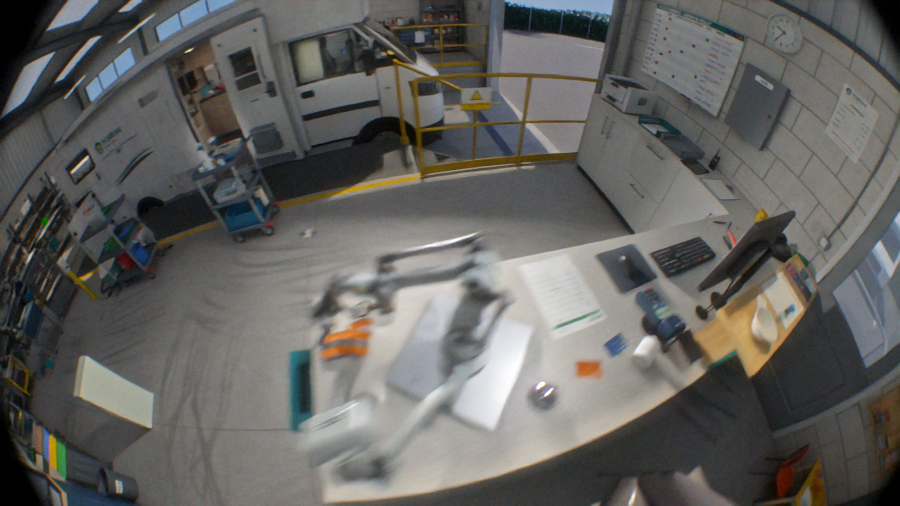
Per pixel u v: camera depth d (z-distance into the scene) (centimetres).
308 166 307.1
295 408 73.9
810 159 79.9
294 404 74.7
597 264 102.4
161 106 191.5
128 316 165.7
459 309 53.9
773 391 118.7
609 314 89.0
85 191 179.9
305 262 216.4
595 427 66.4
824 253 80.6
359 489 55.9
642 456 126.2
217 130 376.4
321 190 276.6
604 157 247.9
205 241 231.8
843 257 64.7
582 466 127.5
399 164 302.2
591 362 78.7
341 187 277.8
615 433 137.9
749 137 120.7
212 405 135.9
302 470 121.6
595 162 263.7
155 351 150.8
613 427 65.8
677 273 98.7
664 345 80.3
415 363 77.4
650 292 85.9
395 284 54.1
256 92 235.3
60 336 115.7
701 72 144.6
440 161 361.3
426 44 660.8
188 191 294.5
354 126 334.6
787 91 77.2
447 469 60.8
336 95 294.8
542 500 116.9
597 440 136.5
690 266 99.4
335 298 55.4
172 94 190.2
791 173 98.3
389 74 294.6
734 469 103.6
